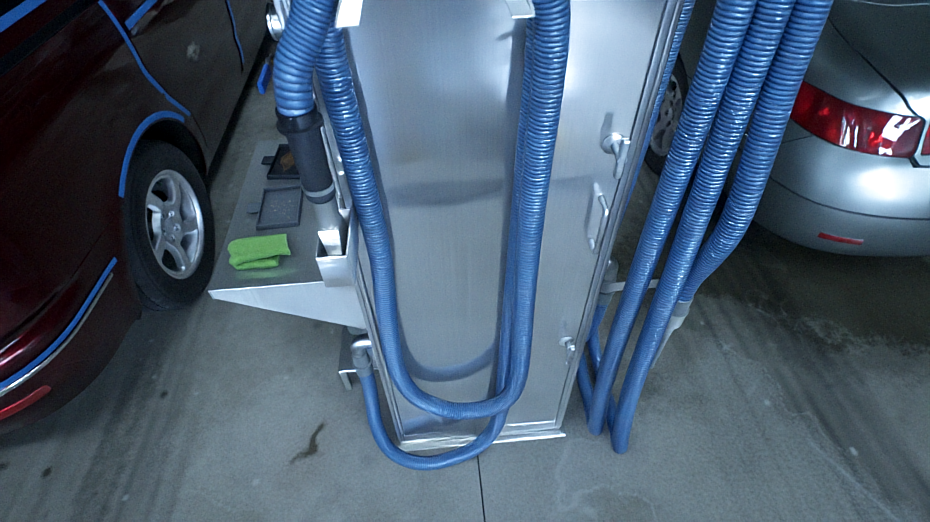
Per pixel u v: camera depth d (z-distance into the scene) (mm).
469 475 1706
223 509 1646
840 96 1607
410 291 1138
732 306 2173
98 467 1747
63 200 1409
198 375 1988
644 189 2720
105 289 1591
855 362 1975
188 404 1904
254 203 1267
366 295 1123
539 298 1201
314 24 585
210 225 2355
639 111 844
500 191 943
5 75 1276
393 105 792
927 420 1809
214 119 2469
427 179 907
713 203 850
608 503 1638
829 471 1694
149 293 1868
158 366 2019
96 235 1542
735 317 2133
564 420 1834
